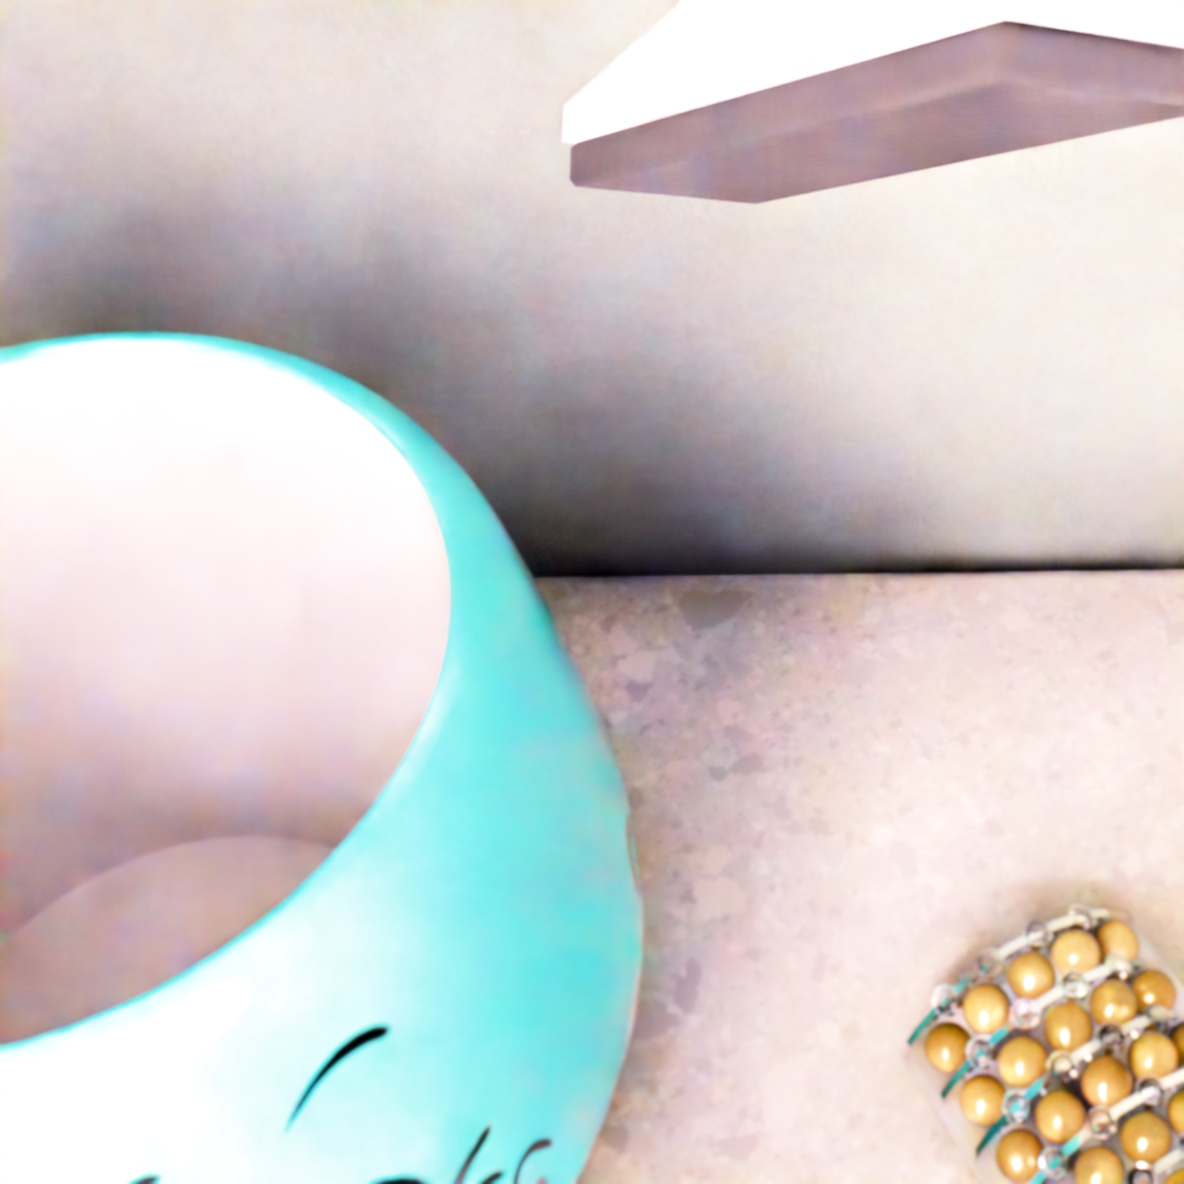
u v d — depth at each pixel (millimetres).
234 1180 223
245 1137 222
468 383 375
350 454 287
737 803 357
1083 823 351
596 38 331
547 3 327
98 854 330
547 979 253
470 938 239
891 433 380
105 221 355
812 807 355
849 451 383
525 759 251
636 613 387
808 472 387
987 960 320
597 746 278
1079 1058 309
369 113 340
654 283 360
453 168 346
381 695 314
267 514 308
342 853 228
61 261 360
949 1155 311
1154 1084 305
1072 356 368
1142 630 379
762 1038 326
